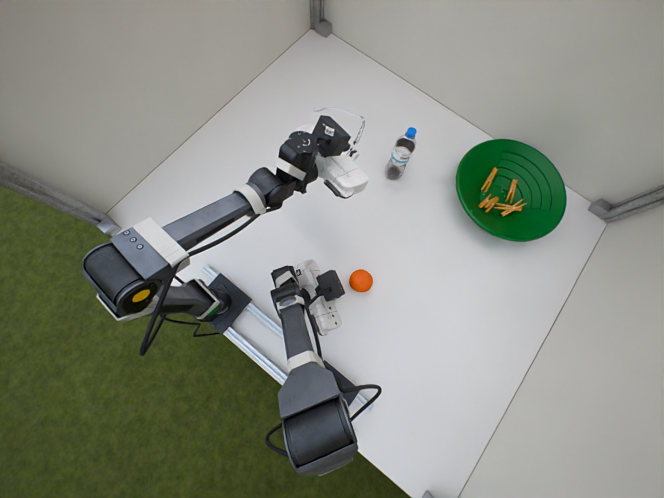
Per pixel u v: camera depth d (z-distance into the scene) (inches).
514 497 22.76
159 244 14.67
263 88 38.69
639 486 16.70
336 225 34.09
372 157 36.67
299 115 37.82
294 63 40.00
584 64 26.13
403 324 31.46
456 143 37.77
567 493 19.72
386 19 34.87
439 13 30.58
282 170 19.70
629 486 17.10
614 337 24.56
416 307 32.00
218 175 35.09
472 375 30.40
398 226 34.39
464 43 31.35
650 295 24.24
